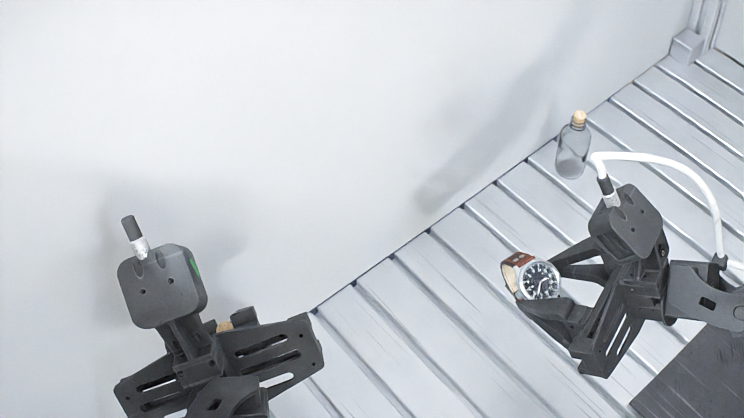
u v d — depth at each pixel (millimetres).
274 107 593
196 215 613
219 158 589
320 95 620
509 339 787
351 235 789
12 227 493
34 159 472
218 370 466
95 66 460
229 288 707
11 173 466
